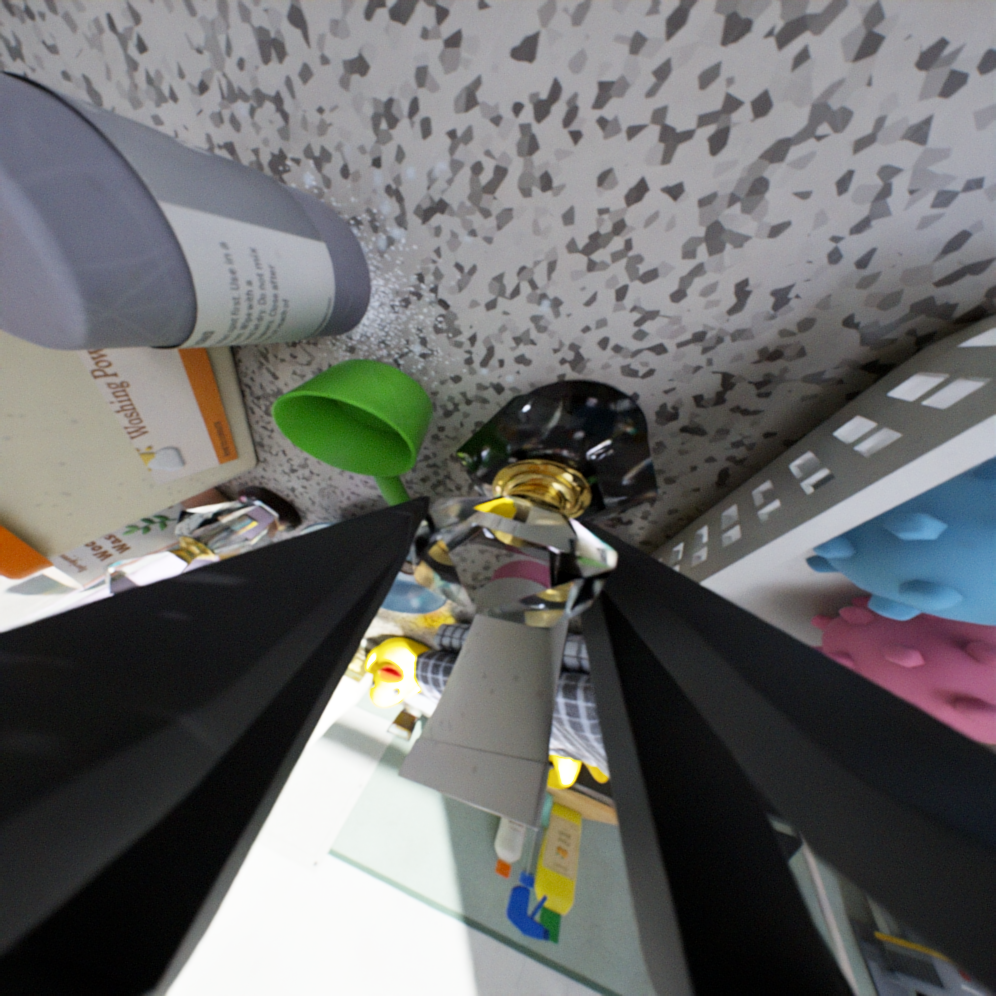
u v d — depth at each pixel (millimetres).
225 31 87
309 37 83
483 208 95
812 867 874
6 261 57
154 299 68
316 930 687
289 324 101
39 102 52
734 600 161
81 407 121
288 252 86
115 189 58
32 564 133
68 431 122
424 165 93
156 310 70
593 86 74
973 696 96
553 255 97
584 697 180
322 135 95
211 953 642
